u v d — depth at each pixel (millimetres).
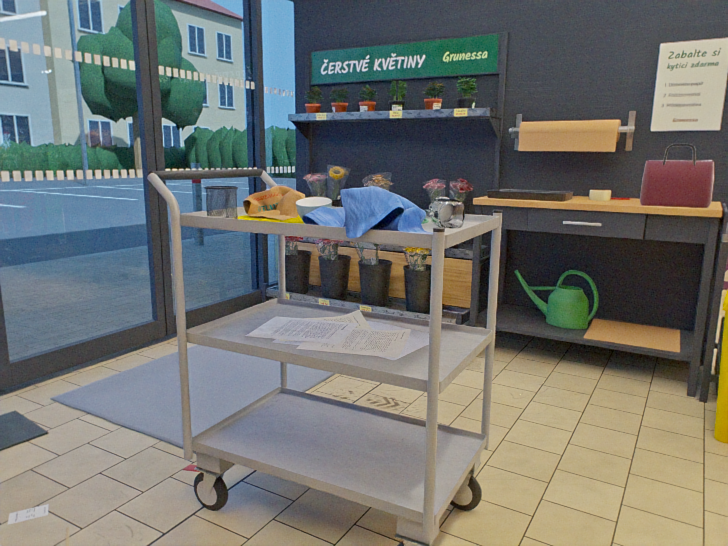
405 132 3656
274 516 1708
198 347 3153
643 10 2892
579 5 3032
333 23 3786
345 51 3749
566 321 2991
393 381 1317
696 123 2851
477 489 1705
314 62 3882
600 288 3217
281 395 2029
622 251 3127
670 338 2858
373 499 1401
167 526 1659
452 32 3396
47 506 1748
